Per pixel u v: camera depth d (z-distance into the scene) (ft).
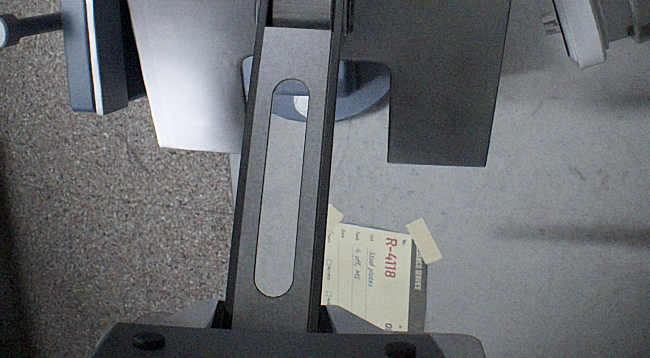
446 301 1.516
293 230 1.614
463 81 0.960
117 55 1.319
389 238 1.538
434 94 0.975
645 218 1.369
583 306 1.423
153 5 0.910
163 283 5.433
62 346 5.896
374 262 1.554
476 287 1.491
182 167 5.249
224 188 5.151
